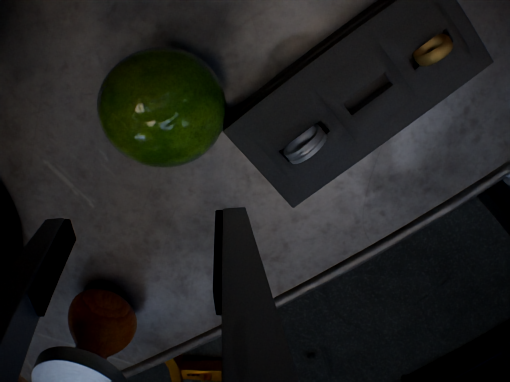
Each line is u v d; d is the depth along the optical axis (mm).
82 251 264
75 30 202
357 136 204
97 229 256
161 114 167
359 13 199
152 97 164
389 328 1490
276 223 253
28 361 318
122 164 237
